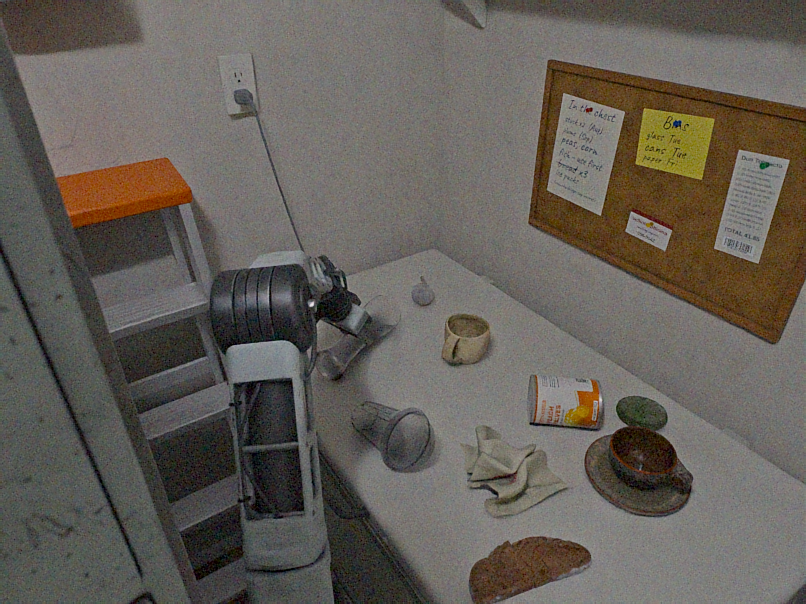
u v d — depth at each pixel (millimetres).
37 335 137
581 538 821
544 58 1166
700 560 789
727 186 922
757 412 1006
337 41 1264
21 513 143
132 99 1091
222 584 1405
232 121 1214
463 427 1011
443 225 1660
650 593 751
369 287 1423
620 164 1079
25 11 946
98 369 154
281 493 611
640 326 1167
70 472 151
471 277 1458
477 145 1425
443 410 1048
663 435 988
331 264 983
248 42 1162
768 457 1015
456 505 872
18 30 952
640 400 1031
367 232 1547
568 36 1101
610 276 1193
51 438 144
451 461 945
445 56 1425
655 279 1084
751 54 842
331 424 1022
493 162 1394
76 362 147
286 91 1250
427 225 1657
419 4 1334
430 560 795
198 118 1173
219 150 1226
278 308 596
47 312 137
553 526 838
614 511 859
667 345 1125
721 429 1079
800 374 923
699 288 1019
